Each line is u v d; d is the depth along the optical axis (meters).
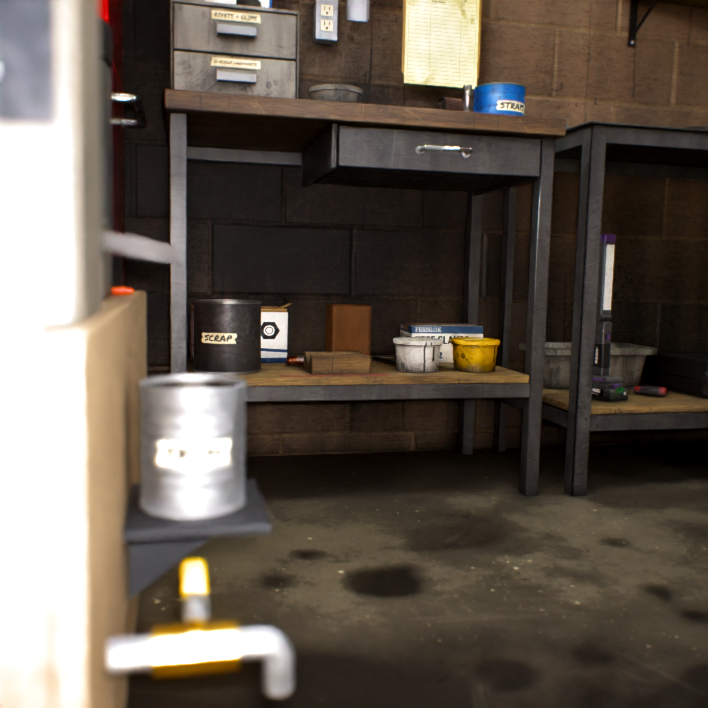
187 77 1.642
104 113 0.962
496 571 1.371
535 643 1.104
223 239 2.098
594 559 1.441
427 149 1.648
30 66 0.357
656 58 2.334
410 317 2.246
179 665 0.527
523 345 2.213
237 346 1.705
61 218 0.368
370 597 1.249
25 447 0.378
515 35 2.223
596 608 1.226
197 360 1.730
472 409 2.252
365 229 2.187
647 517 1.705
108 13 1.543
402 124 1.650
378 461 2.161
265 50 1.673
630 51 2.312
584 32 2.273
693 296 2.455
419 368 1.804
